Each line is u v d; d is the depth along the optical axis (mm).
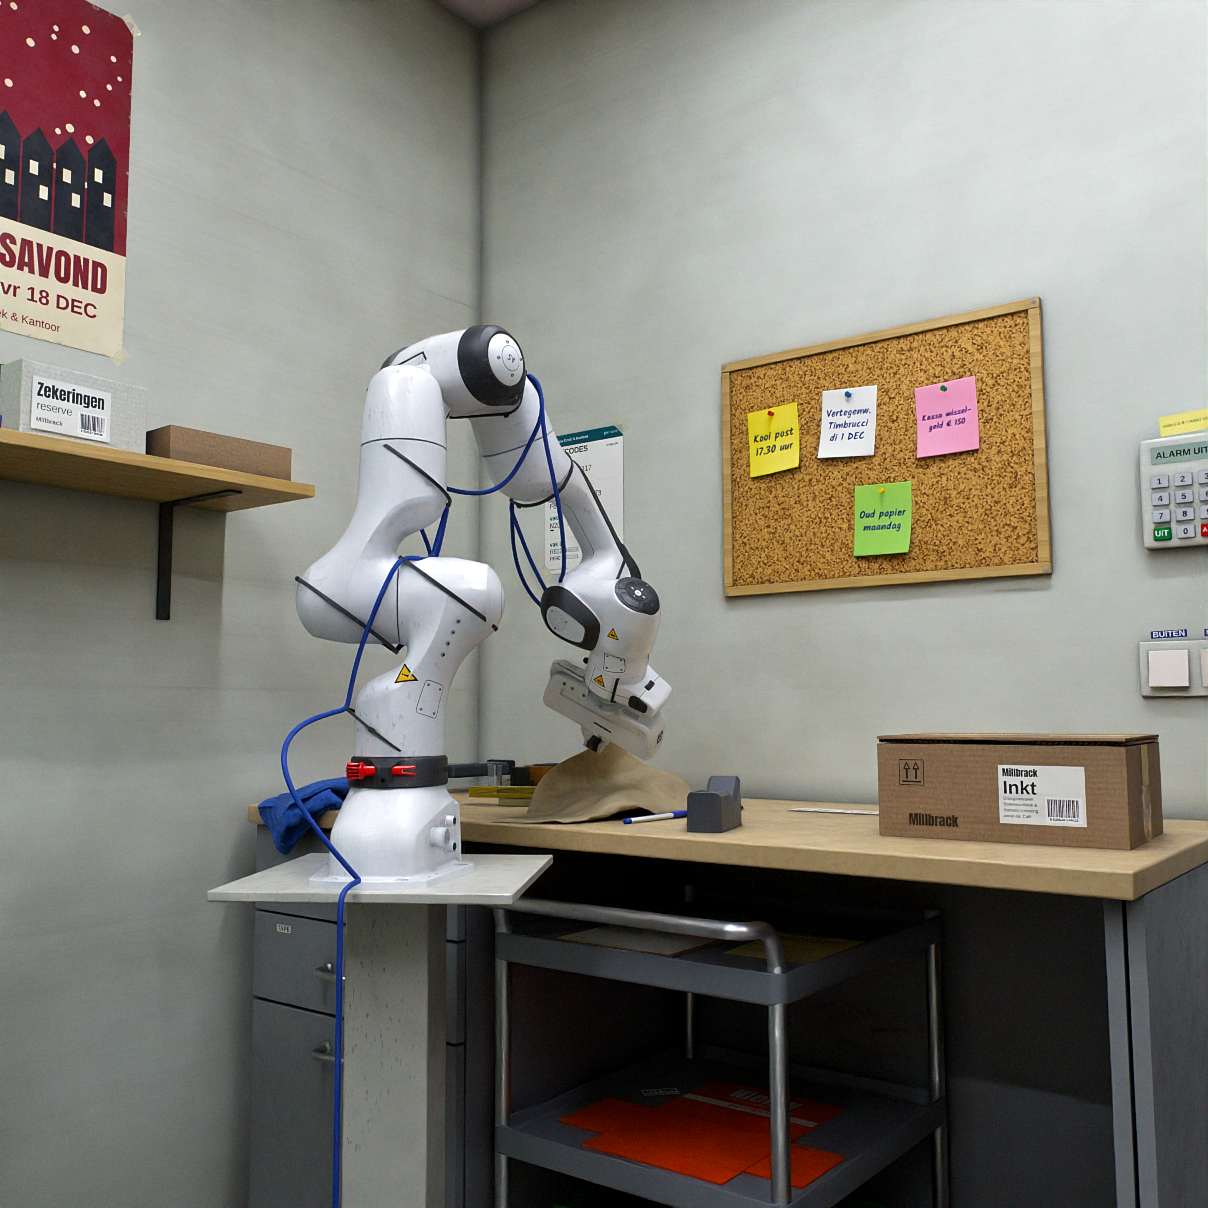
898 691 1999
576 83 2551
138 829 1939
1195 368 1750
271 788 2152
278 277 2235
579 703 1818
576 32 2562
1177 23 1800
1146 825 1425
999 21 1975
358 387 2378
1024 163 1931
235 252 2161
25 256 1845
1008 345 1916
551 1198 1886
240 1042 2067
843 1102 1887
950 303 1992
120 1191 1876
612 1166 1597
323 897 1270
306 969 1962
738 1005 2125
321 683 2257
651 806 1764
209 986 2025
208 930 2031
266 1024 2016
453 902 1257
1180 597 1740
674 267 2354
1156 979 1221
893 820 1500
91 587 1900
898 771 1501
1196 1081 1337
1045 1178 1781
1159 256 1792
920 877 1305
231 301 2147
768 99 2245
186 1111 1977
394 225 2485
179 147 2080
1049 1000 1796
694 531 2279
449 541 2558
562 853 1960
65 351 1889
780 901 2062
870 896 1985
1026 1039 1812
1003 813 1423
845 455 2074
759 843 1434
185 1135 1972
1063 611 1842
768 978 1473
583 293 2496
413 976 1372
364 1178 1356
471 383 1499
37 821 1807
